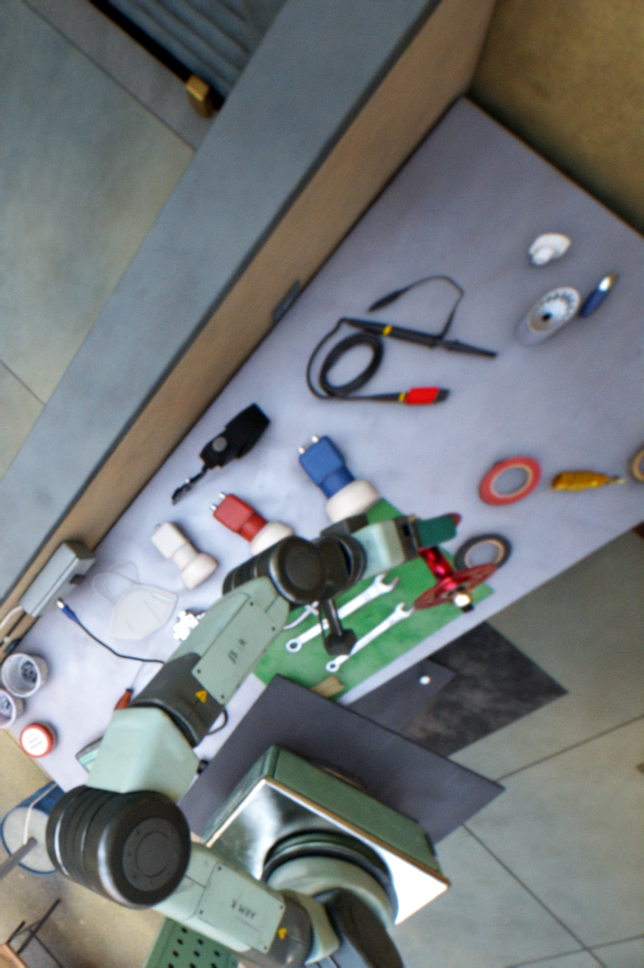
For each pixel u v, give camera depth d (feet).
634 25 1.370
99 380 2.118
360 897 1.936
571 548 2.075
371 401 2.239
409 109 1.708
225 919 1.447
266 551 1.533
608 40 1.440
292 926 1.594
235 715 3.042
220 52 3.388
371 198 2.019
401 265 2.050
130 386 2.064
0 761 7.509
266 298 2.088
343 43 1.463
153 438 2.442
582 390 1.917
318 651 2.685
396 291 2.062
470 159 1.867
